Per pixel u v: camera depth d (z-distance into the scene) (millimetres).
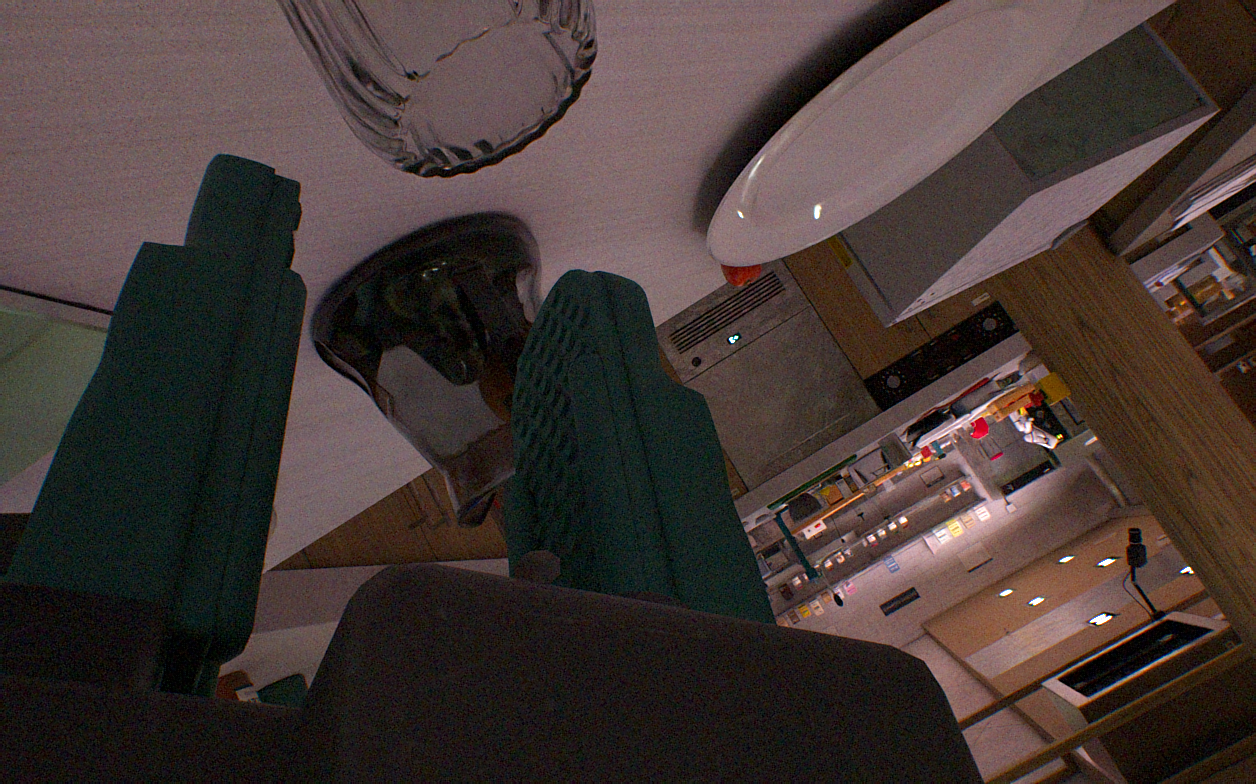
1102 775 3845
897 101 620
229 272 98
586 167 500
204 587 72
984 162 1520
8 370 376
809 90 557
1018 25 602
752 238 681
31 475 486
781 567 10692
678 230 647
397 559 1596
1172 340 2416
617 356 120
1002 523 10758
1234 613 2377
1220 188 2060
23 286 355
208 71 309
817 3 472
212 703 56
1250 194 3802
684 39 438
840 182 705
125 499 74
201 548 75
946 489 10675
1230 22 1662
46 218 330
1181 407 2364
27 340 365
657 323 814
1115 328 2423
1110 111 1585
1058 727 4736
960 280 1831
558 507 119
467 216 481
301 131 358
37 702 52
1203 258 6107
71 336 377
